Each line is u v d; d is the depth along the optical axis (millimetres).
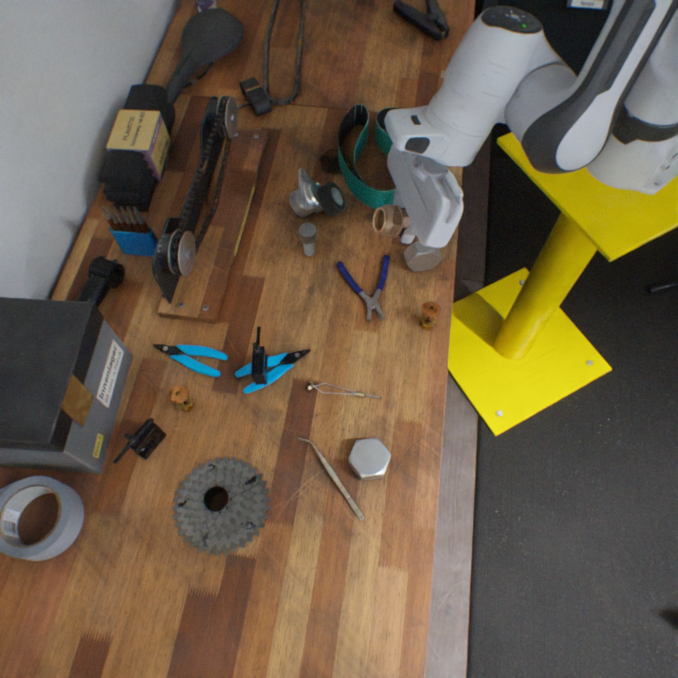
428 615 754
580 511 1616
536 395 1762
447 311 960
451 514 1624
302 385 905
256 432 872
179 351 932
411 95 1195
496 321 1881
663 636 1472
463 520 1616
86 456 796
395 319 956
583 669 1443
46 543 762
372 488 830
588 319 1892
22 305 783
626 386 1783
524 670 1444
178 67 1178
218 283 973
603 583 1531
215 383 910
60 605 769
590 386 1785
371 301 960
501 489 1648
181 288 970
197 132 1159
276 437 868
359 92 1202
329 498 825
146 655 740
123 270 990
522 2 1821
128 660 738
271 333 948
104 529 812
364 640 743
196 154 1132
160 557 793
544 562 1558
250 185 1070
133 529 811
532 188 2147
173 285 956
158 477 844
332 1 1341
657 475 1657
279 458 853
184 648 743
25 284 951
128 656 740
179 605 766
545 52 681
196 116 1179
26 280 952
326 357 926
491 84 667
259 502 819
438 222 754
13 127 874
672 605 1504
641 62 614
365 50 1261
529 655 1459
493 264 1997
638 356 1828
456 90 687
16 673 734
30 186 932
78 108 1037
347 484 834
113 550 799
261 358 861
